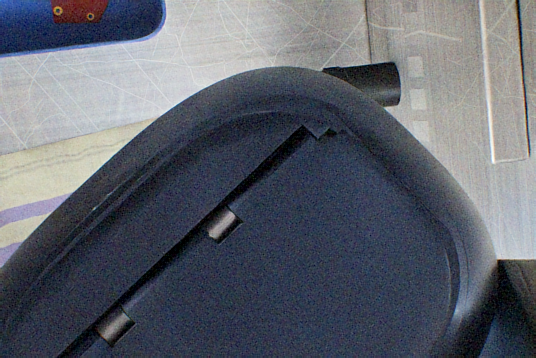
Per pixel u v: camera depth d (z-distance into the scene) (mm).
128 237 100
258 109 102
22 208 429
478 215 107
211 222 100
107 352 98
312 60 444
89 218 101
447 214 101
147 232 100
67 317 98
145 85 432
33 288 99
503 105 283
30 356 98
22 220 429
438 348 99
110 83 430
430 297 99
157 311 99
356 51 447
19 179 427
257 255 99
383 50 418
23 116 425
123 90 431
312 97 103
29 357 98
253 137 101
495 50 281
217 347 98
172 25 431
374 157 101
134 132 433
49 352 98
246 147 101
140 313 98
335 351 98
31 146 427
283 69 109
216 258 99
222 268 99
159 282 99
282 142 101
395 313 99
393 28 400
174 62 433
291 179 101
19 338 98
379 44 423
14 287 100
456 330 100
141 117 434
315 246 100
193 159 101
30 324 98
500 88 282
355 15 445
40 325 98
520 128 285
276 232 100
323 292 99
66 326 98
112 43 406
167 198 100
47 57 424
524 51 281
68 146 429
